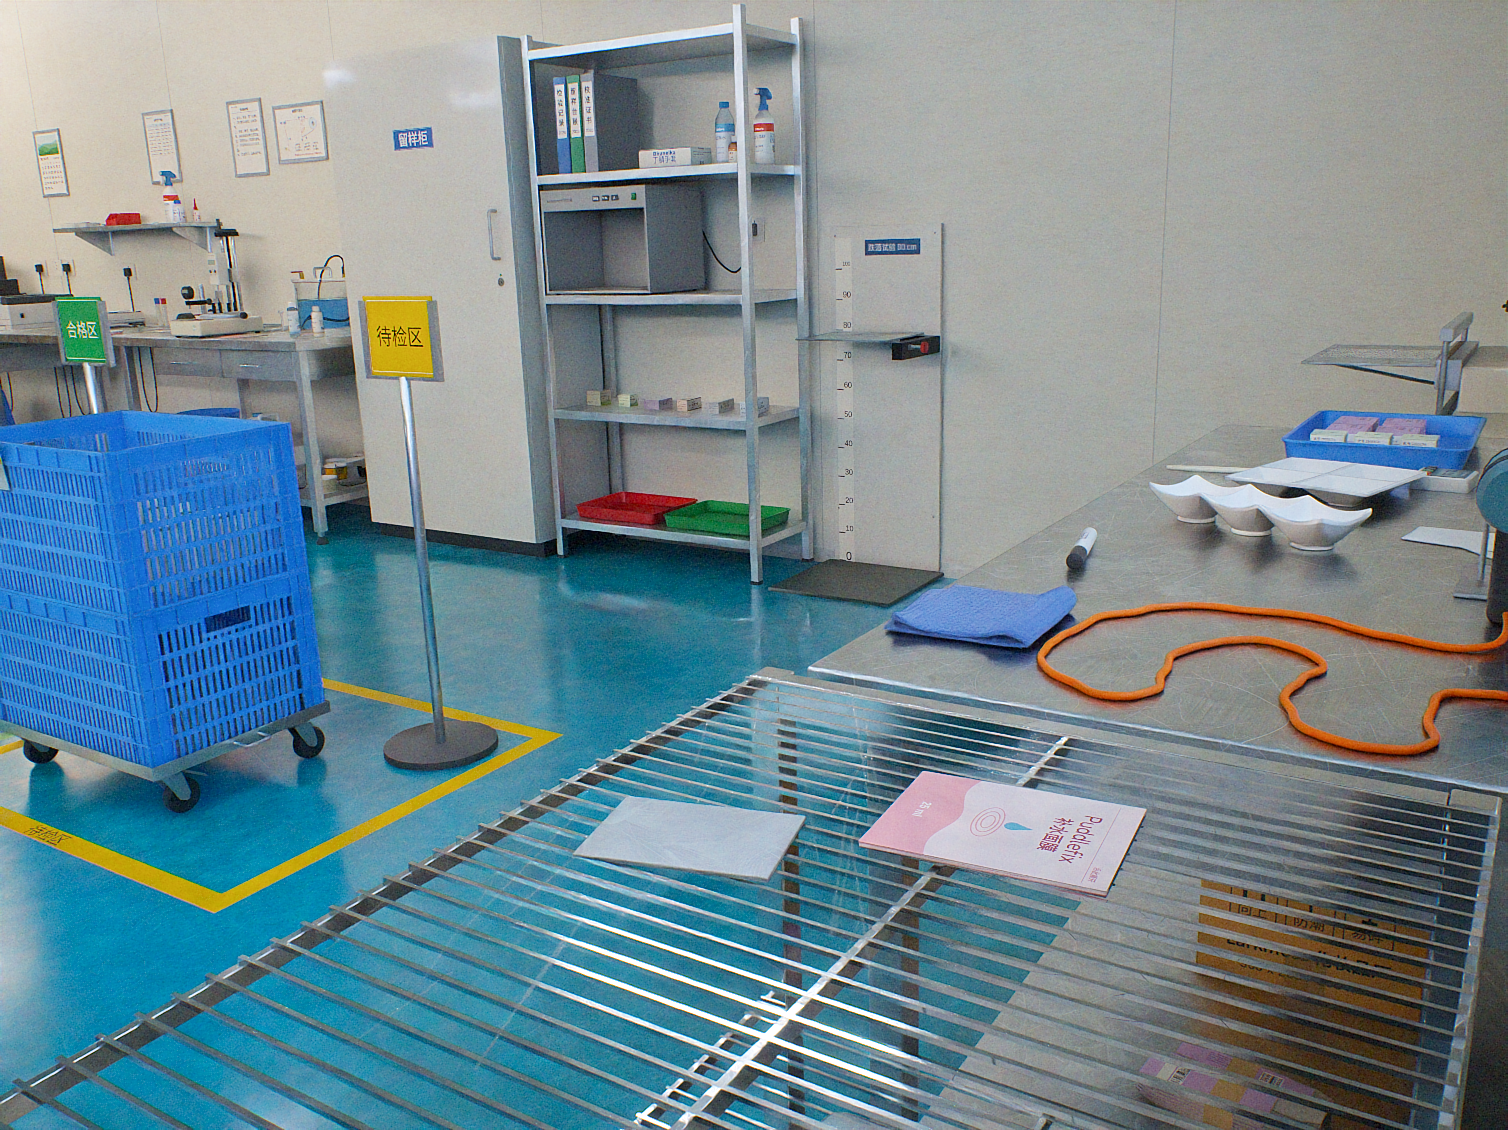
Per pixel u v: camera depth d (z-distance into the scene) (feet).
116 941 7.100
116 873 7.882
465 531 15.869
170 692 8.626
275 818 8.576
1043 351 12.932
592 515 15.172
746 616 12.787
